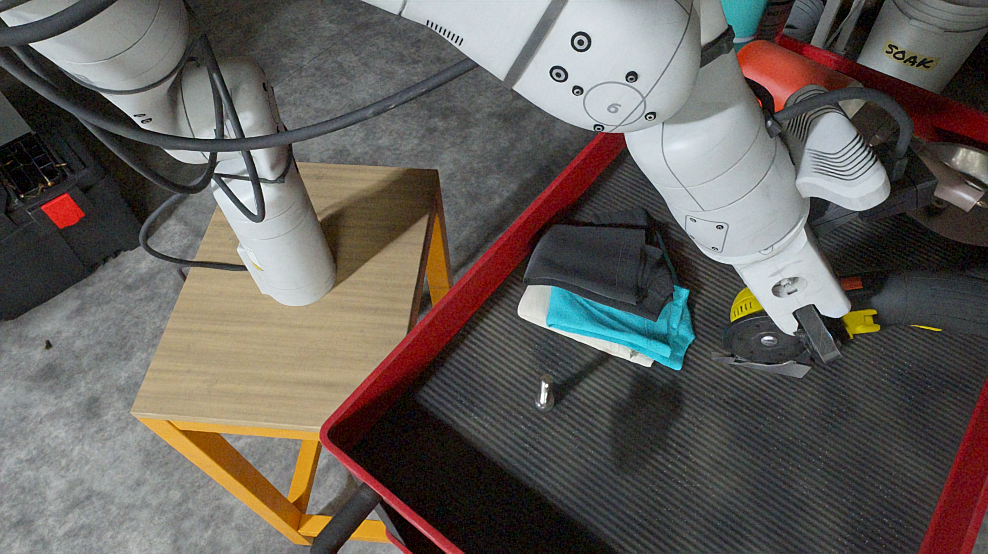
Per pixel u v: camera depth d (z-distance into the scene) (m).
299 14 2.378
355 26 2.332
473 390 0.628
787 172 0.368
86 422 1.521
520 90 0.294
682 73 0.267
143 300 1.705
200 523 1.390
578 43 0.257
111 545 1.369
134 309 1.690
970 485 0.535
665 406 0.614
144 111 0.501
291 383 0.778
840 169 0.364
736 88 0.325
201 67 0.592
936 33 1.798
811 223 0.424
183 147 0.327
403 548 0.821
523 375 0.635
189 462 1.464
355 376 0.781
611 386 0.627
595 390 0.625
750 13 0.658
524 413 0.614
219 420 0.755
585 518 0.560
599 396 0.622
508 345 0.654
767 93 0.357
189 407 0.763
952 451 0.586
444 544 0.496
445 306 0.618
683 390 0.623
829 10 1.714
